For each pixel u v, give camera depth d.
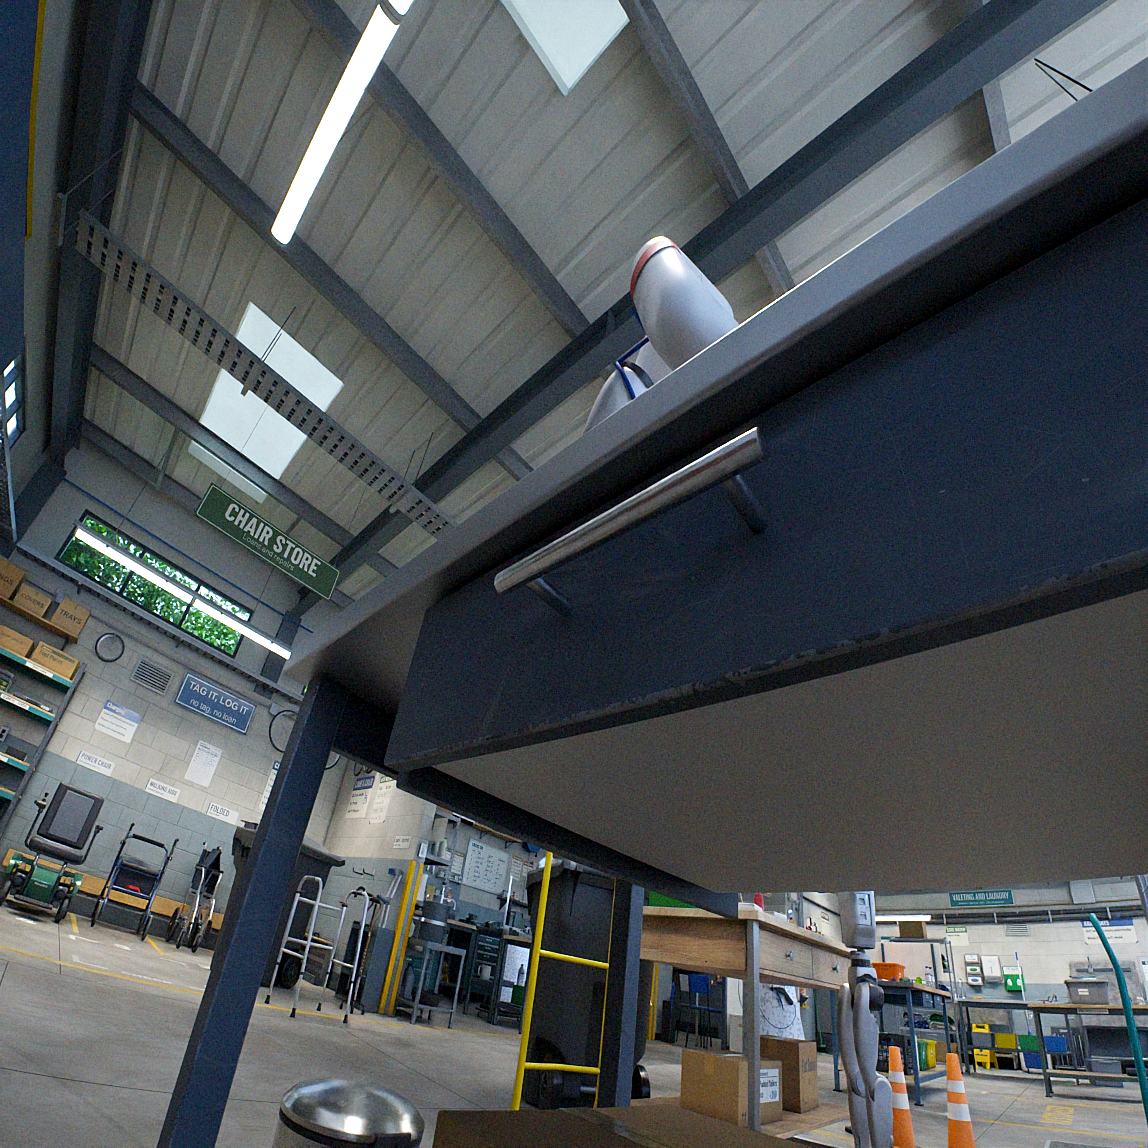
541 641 0.320
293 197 2.372
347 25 2.745
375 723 0.701
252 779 6.422
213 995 0.480
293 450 5.728
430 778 0.439
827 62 2.588
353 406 4.974
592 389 4.430
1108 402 0.151
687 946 2.228
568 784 0.397
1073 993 5.257
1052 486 0.154
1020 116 2.572
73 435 5.584
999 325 0.190
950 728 0.241
